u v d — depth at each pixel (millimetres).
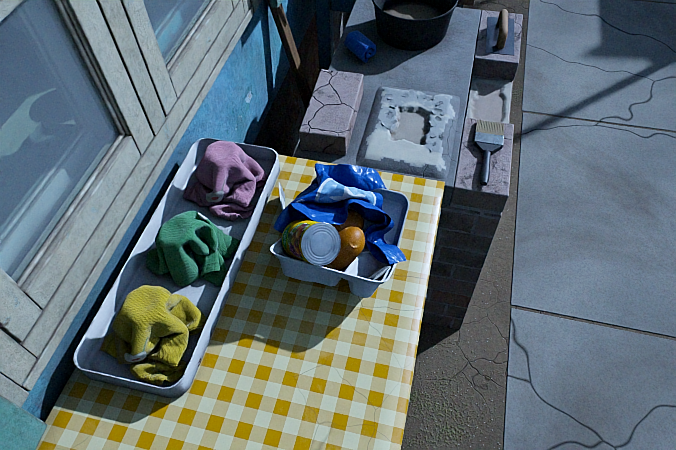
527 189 2135
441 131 1324
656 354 1720
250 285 1037
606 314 1805
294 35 1905
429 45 1536
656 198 2094
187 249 1037
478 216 1298
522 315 1808
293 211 1024
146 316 880
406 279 1038
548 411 1619
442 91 1436
